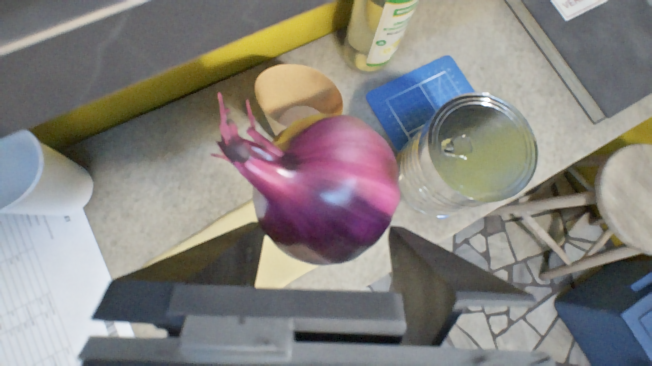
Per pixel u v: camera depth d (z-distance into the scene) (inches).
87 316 13.83
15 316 13.62
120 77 2.37
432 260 4.37
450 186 11.73
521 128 12.54
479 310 48.00
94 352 2.87
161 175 15.38
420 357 2.86
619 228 33.52
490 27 18.60
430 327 4.02
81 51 2.03
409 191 14.92
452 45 18.14
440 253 4.77
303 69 13.73
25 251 14.18
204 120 16.11
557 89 18.06
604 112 16.96
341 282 14.97
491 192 11.88
